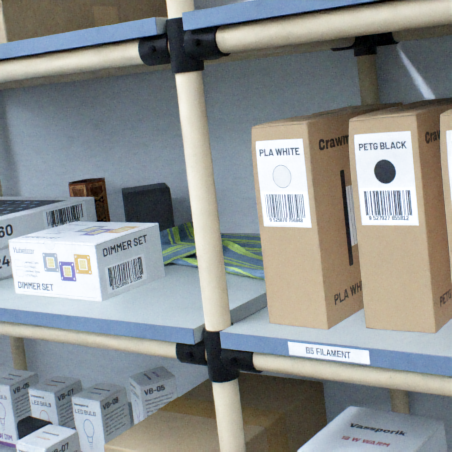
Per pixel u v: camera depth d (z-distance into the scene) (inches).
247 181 54.06
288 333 32.25
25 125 65.43
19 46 37.65
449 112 28.68
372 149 30.64
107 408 51.54
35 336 40.50
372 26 28.17
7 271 47.69
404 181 30.15
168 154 57.53
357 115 34.53
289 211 32.40
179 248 48.06
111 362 63.76
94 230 43.62
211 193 33.60
